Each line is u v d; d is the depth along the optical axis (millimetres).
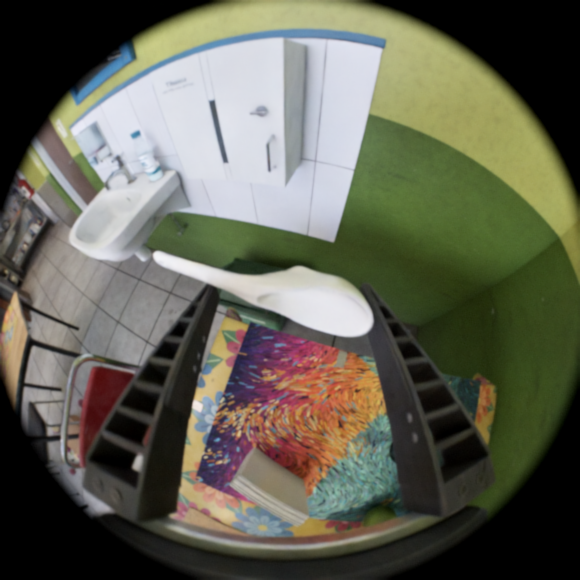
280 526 207
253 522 209
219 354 367
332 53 164
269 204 599
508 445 206
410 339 75
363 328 97
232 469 267
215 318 1168
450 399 52
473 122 170
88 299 1197
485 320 522
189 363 72
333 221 583
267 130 264
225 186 568
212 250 1033
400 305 919
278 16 101
